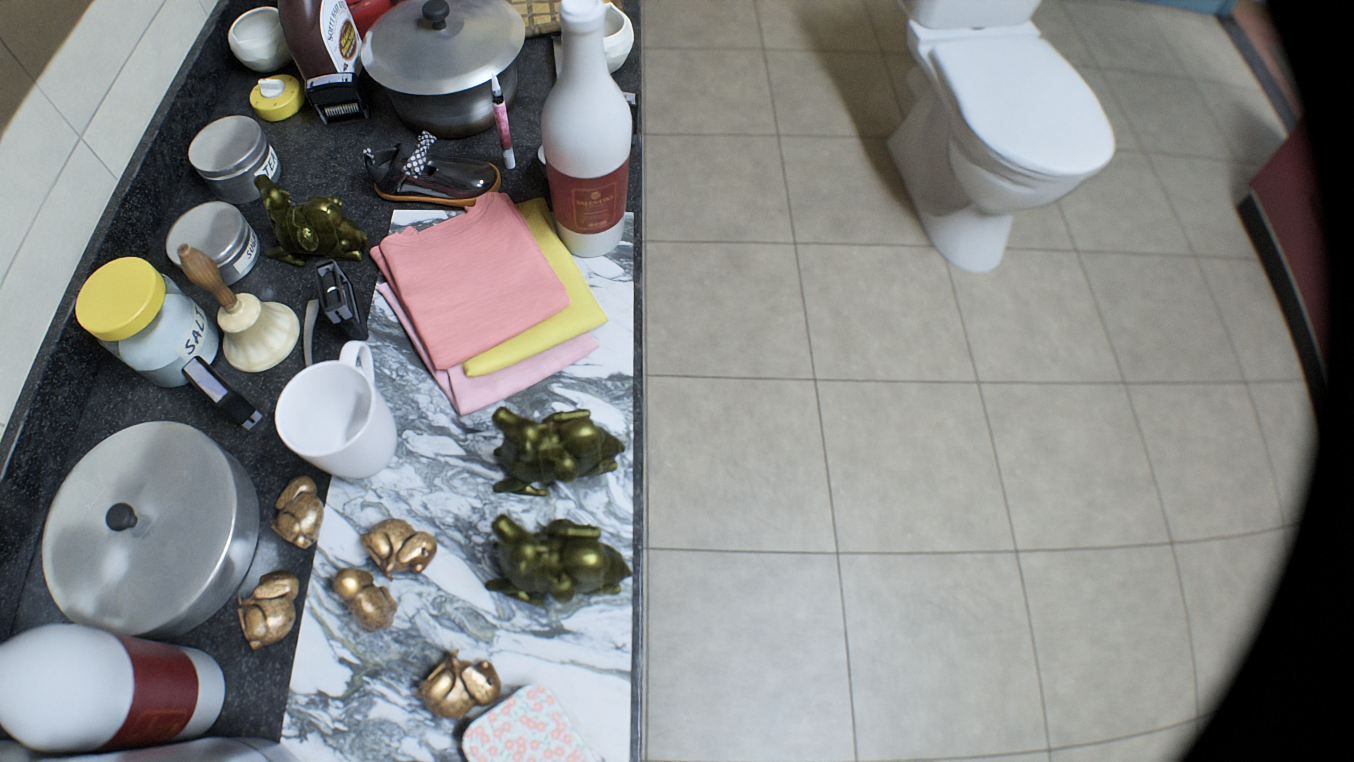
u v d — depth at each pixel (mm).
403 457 601
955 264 1684
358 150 805
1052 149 1305
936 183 1744
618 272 694
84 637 374
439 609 533
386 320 677
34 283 595
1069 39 2146
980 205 1527
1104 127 1340
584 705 493
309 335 656
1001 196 1422
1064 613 1246
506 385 617
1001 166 1359
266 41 834
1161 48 2125
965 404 1493
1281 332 1529
